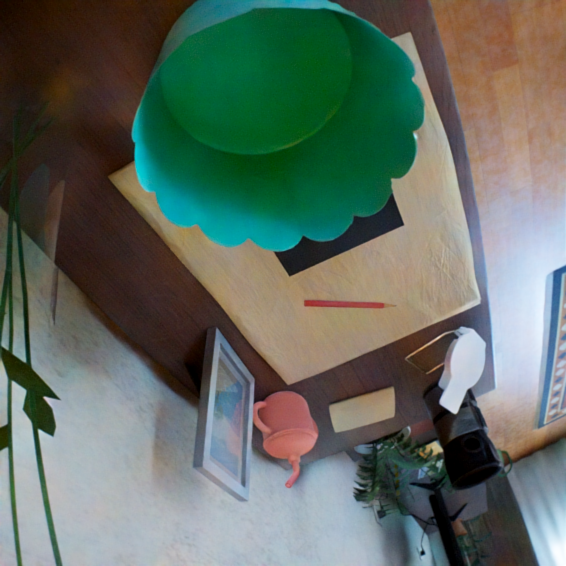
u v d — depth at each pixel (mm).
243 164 448
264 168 447
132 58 376
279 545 833
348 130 421
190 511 610
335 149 428
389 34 398
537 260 1980
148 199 475
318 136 450
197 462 514
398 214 536
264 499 871
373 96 388
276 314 627
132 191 466
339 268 590
